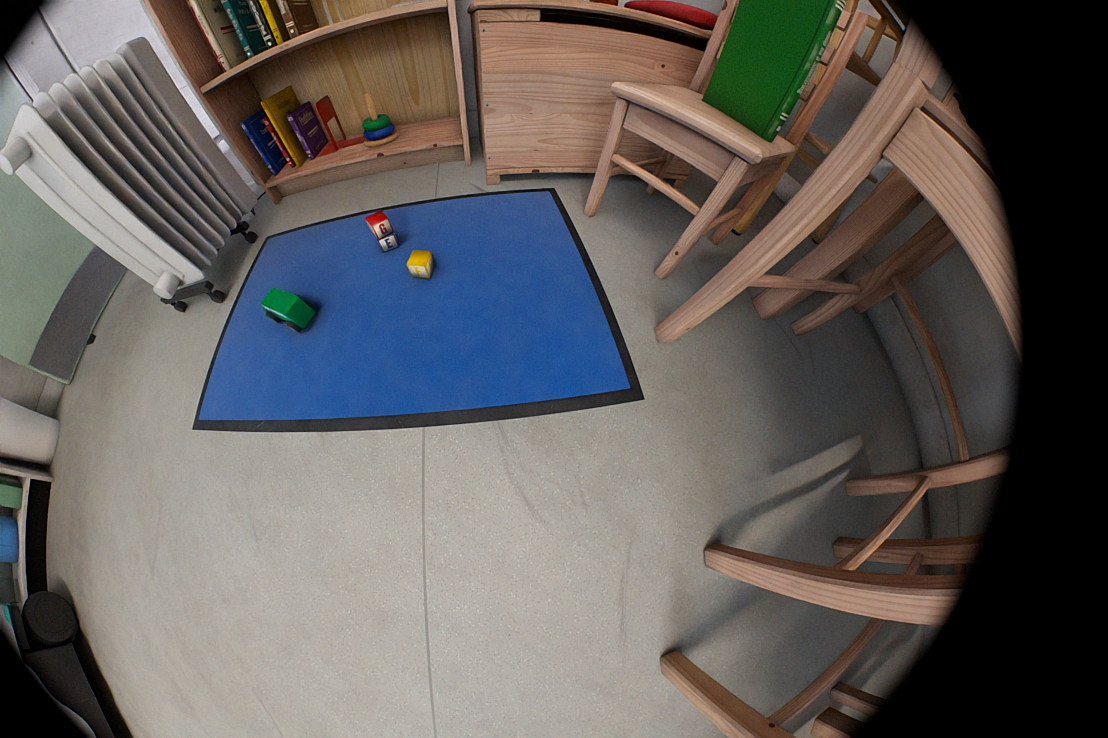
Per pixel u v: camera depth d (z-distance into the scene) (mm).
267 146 601
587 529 280
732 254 476
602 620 222
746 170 218
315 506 314
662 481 295
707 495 275
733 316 400
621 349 387
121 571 218
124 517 279
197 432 373
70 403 433
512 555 275
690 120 235
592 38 307
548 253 492
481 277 475
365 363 409
